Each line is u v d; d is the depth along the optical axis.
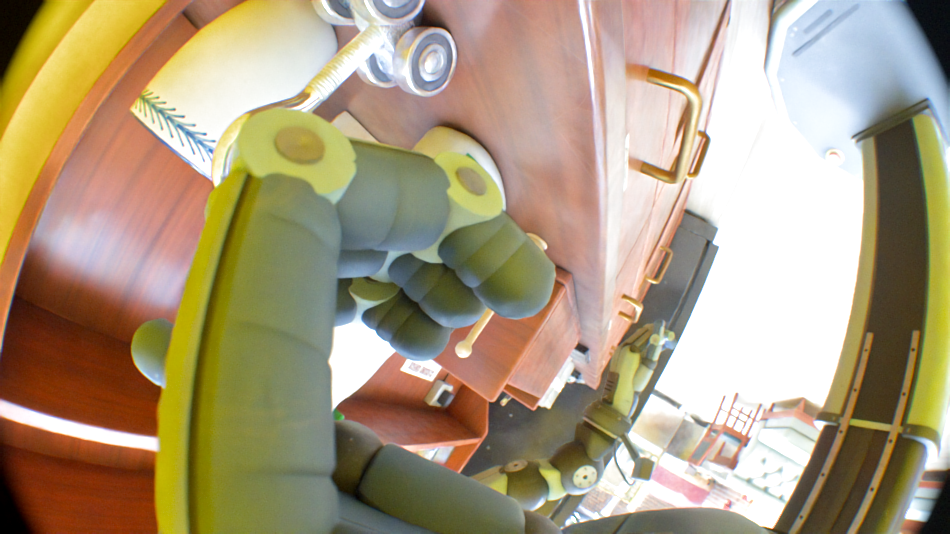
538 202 0.227
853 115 0.398
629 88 0.175
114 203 0.263
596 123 0.131
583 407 1.260
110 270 0.283
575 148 0.154
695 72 0.391
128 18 0.192
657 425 5.200
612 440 0.391
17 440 0.168
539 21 0.099
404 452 0.062
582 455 0.387
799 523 0.247
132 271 0.310
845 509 0.202
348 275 0.054
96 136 0.214
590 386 1.207
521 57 0.121
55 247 0.210
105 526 0.226
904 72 0.230
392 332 0.065
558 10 0.091
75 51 0.158
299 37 0.143
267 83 0.140
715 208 1.286
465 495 0.055
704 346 2.617
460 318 0.058
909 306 0.235
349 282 0.061
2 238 0.152
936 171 0.211
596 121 0.130
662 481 5.773
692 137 0.212
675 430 5.582
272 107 0.098
